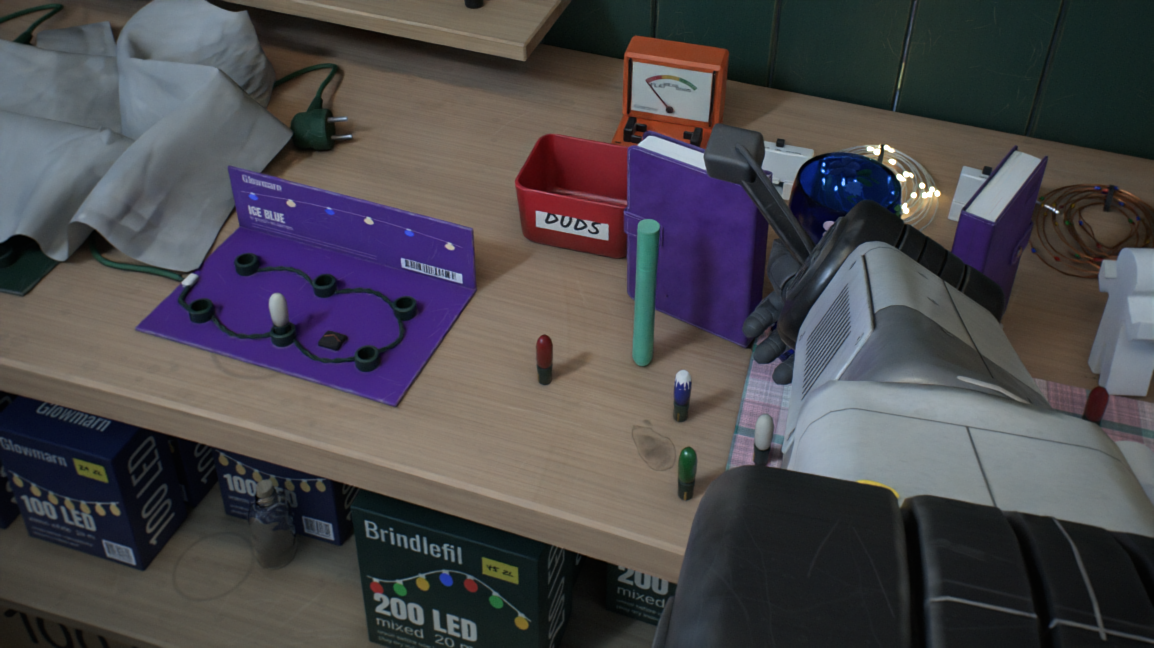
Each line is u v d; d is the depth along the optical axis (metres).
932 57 1.090
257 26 1.230
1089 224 0.997
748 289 0.832
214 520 1.225
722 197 0.802
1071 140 1.092
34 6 1.249
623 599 1.131
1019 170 0.813
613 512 0.749
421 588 1.047
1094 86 1.056
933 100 1.114
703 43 1.159
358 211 0.905
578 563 1.166
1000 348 0.382
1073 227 0.976
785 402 0.823
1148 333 0.790
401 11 1.057
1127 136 1.073
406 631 1.092
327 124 1.044
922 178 1.043
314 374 0.834
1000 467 0.225
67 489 1.139
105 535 1.164
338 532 1.188
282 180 0.917
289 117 1.097
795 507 0.150
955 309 0.402
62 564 1.186
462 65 1.179
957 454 0.229
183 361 0.847
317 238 0.939
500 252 0.948
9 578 1.175
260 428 0.801
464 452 0.785
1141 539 0.156
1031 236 0.982
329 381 0.829
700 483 0.768
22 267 0.921
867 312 0.350
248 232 0.958
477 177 1.028
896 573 0.138
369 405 0.816
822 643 0.129
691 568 0.142
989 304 0.496
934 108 1.118
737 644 0.129
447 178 1.026
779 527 0.145
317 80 1.149
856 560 0.140
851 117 1.119
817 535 0.144
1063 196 1.008
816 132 1.097
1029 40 1.052
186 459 1.200
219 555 1.193
